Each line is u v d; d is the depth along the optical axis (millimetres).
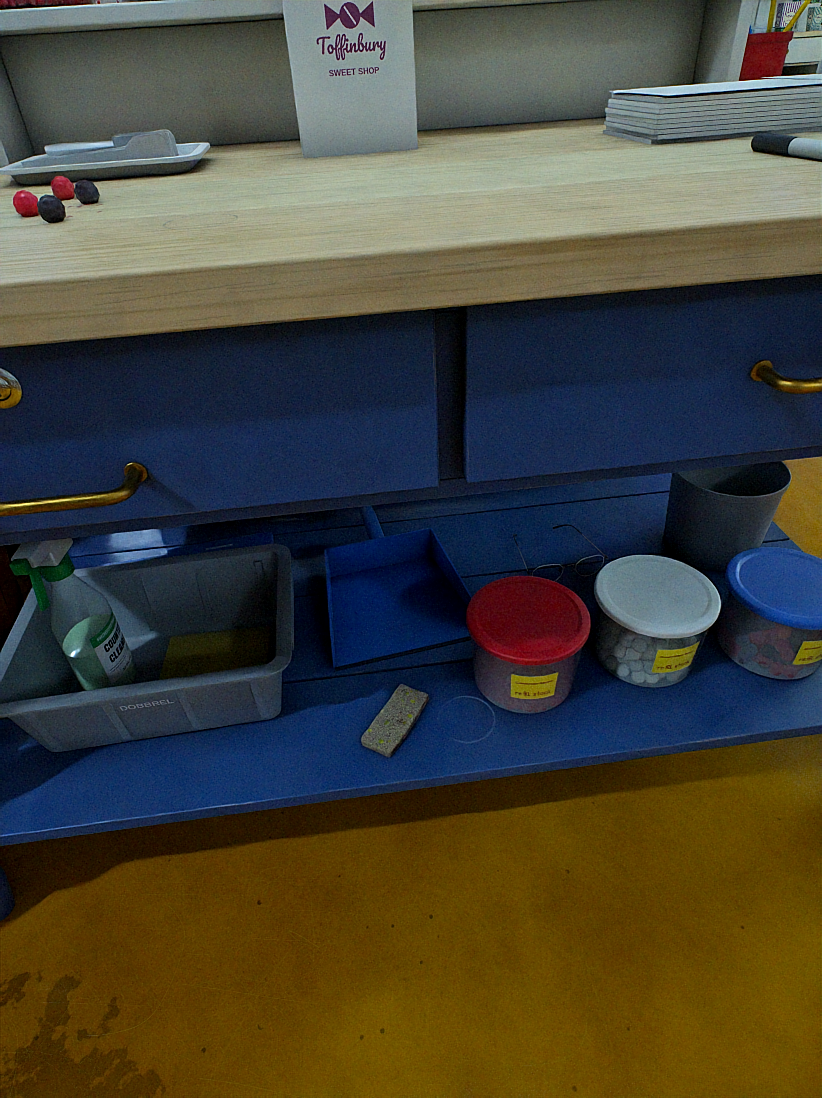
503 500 1235
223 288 361
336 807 962
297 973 789
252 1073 713
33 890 887
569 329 431
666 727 808
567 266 376
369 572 1079
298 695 880
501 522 1178
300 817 953
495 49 871
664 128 659
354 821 943
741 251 382
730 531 984
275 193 539
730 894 836
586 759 784
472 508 1219
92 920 852
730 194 435
